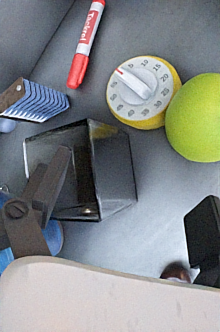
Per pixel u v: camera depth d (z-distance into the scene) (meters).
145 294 0.054
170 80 0.153
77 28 0.242
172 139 0.136
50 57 0.268
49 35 0.262
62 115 0.254
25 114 0.227
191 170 0.173
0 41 0.221
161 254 0.187
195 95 0.110
